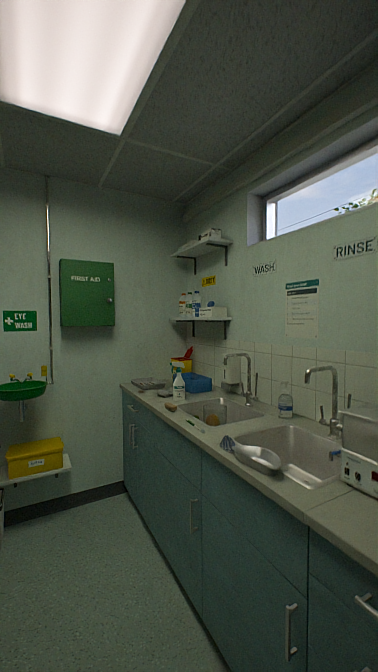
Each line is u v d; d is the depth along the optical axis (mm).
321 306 1416
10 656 1235
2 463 1999
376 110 1173
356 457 855
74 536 1919
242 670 1051
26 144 1682
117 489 2378
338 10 961
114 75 1201
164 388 2164
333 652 724
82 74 1196
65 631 1333
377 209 1179
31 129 1550
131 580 1592
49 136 1610
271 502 901
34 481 2096
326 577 736
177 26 1000
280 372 1648
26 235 2017
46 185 2036
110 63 1145
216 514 1175
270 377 1718
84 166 1926
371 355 1206
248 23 1002
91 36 1036
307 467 1316
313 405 1461
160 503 1694
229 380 1917
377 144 1291
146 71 1183
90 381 2252
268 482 908
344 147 1378
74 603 1464
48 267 2061
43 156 1806
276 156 1591
